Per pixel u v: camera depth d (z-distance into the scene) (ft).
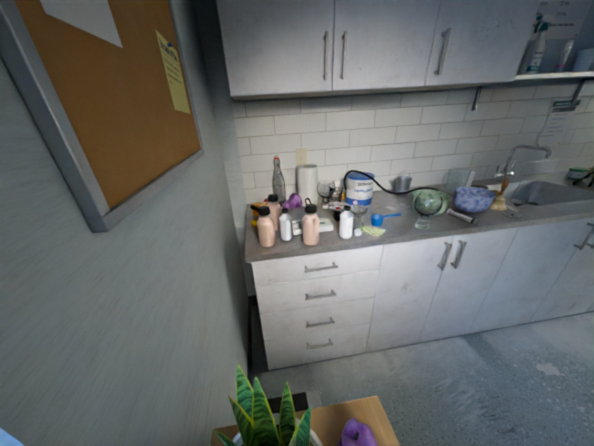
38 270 0.612
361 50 2.956
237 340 3.583
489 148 5.023
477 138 4.872
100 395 0.770
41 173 0.654
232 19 2.631
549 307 4.763
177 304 1.482
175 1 2.307
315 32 2.800
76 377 0.688
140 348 1.026
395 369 4.455
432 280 3.841
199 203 2.308
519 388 4.044
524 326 5.138
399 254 3.463
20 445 0.530
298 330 3.918
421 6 2.838
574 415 3.660
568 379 4.129
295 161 4.521
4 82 0.583
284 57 2.869
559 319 5.247
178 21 2.331
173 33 1.968
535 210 3.746
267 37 2.753
